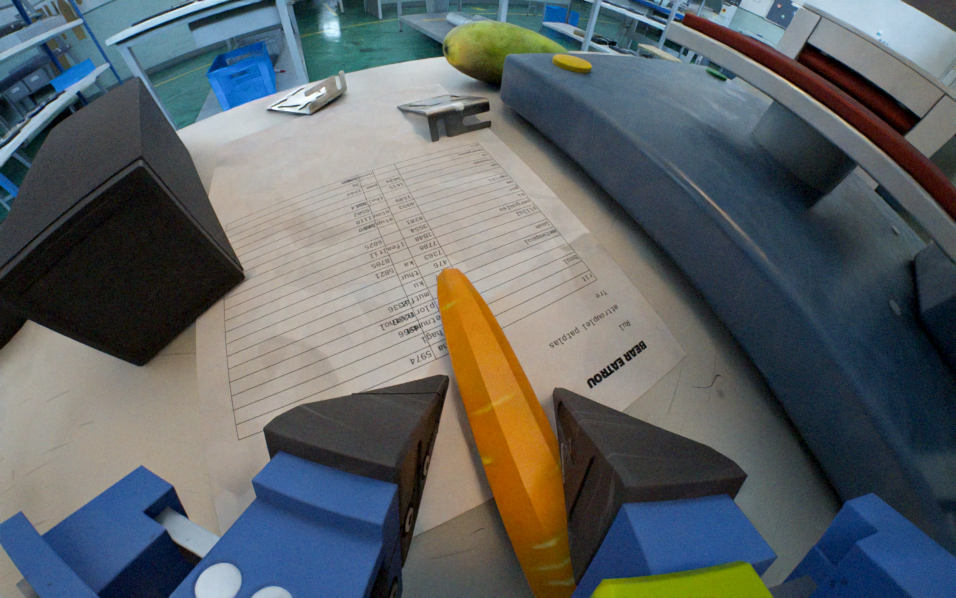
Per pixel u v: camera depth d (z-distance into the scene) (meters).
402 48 2.531
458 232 0.150
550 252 0.147
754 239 0.097
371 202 0.159
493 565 0.074
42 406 0.070
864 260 0.101
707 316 0.132
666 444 0.051
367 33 2.945
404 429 0.052
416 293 0.129
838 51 0.562
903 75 0.408
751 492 0.083
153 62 2.644
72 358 0.088
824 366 0.075
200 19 0.804
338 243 0.141
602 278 0.140
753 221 0.103
